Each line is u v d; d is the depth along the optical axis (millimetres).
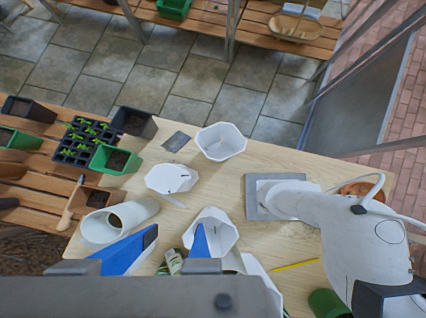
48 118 546
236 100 1433
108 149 393
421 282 150
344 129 924
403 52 735
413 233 428
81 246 433
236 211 446
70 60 1462
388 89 732
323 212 202
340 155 793
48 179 550
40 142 554
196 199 449
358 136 801
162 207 446
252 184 440
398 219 160
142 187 452
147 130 399
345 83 1108
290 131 1405
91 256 90
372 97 817
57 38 1486
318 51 1223
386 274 151
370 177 460
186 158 462
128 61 1466
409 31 749
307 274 430
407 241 160
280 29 1213
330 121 1096
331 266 186
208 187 453
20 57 1461
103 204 391
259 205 429
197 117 1413
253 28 1240
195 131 471
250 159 463
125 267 105
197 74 1458
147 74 1454
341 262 175
